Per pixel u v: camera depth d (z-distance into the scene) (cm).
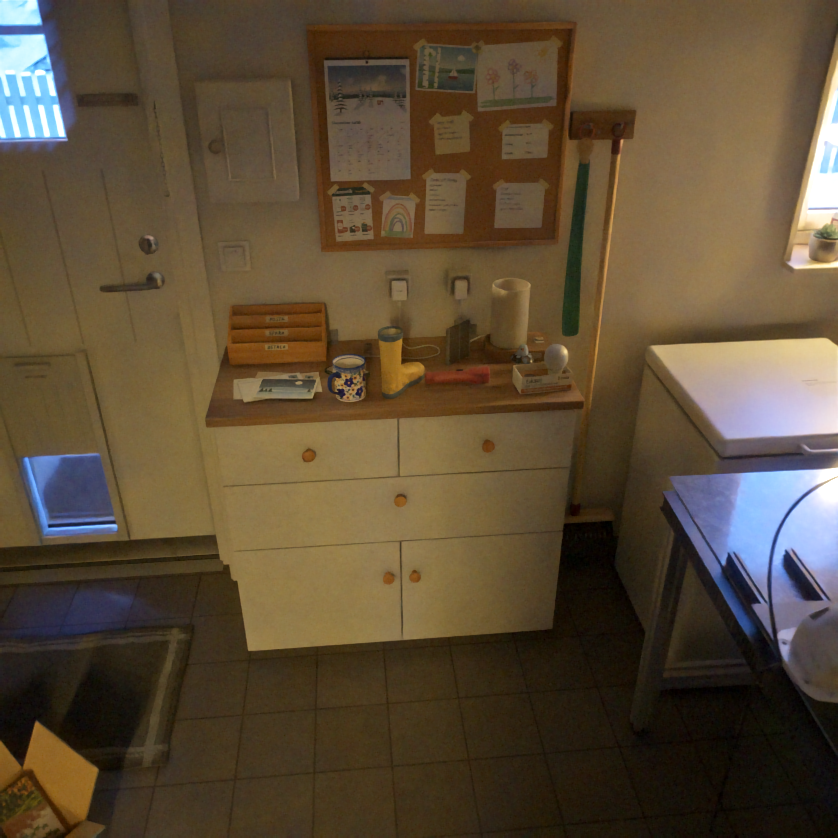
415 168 204.4
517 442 202.2
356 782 200.4
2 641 240.6
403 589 223.1
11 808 180.0
